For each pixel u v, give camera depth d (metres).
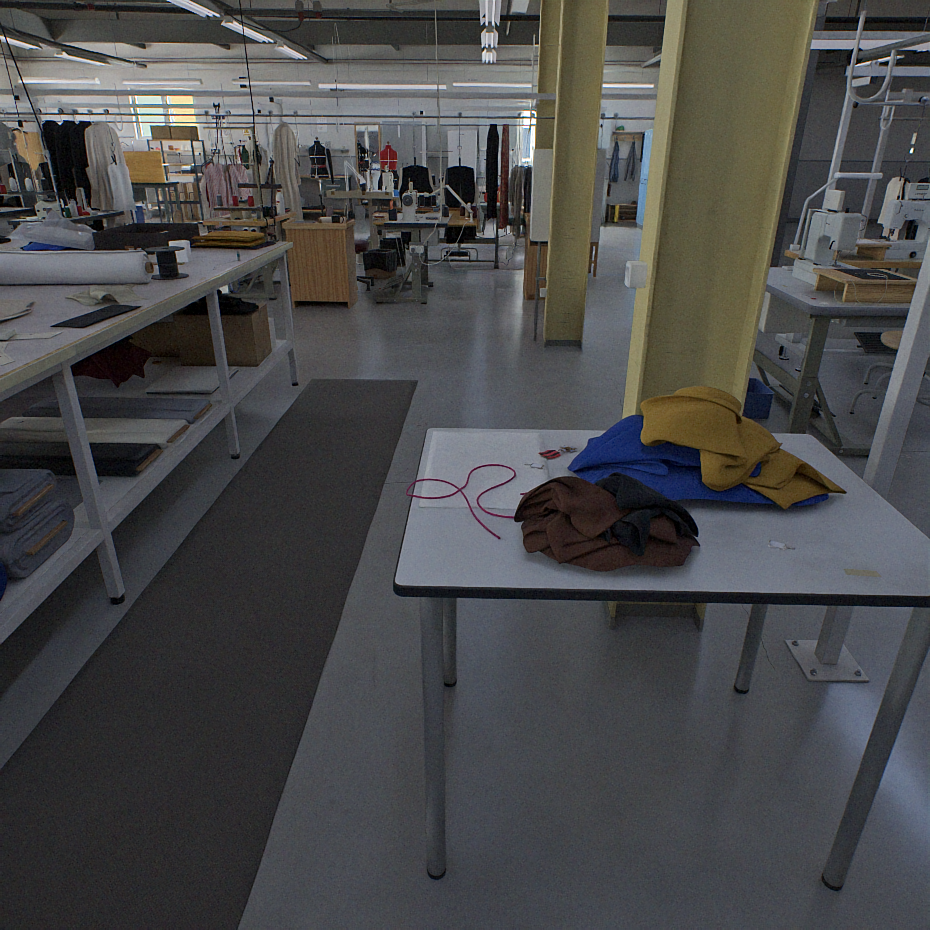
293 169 7.978
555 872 1.485
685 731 1.849
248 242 3.919
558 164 4.932
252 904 1.417
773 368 3.761
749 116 1.674
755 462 1.355
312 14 8.661
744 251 1.806
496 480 1.460
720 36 1.606
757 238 1.792
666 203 1.761
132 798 1.638
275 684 1.990
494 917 1.397
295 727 1.843
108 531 2.251
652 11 13.697
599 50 4.630
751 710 1.921
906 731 1.855
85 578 2.481
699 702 1.947
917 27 12.864
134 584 2.449
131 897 1.422
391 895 1.436
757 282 1.797
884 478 1.819
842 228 3.455
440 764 1.331
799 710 1.922
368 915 1.398
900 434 1.766
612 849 1.535
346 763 1.744
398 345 5.461
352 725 1.859
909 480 3.281
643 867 1.497
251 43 13.230
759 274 1.785
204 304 3.735
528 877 1.474
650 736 1.832
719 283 1.842
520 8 12.276
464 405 4.192
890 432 1.765
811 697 1.968
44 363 1.846
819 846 1.546
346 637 2.193
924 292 1.623
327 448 3.560
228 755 1.756
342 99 14.479
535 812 1.619
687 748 1.796
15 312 2.295
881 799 1.659
